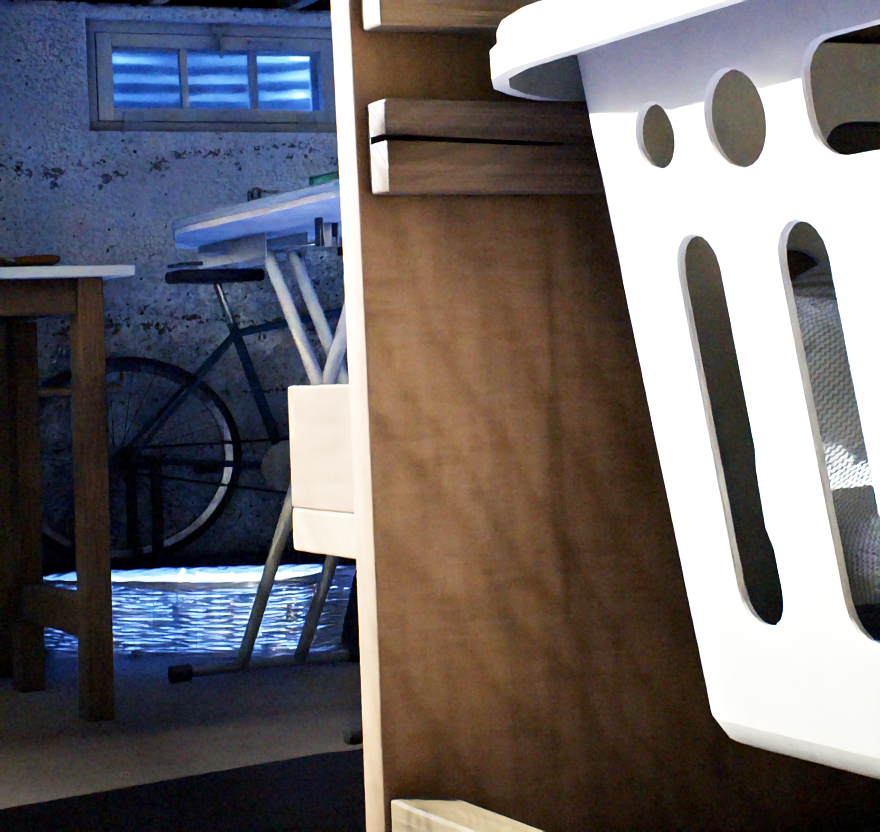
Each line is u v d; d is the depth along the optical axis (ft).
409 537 2.660
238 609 13.895
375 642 2.636
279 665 13.221
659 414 2.470
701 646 2.470
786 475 2.249
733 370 2.687
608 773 2.741
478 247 2.738
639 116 2.403
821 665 2.247
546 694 2.716
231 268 22.172
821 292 2.367
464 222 2.733
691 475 2.419
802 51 2.107
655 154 2.699
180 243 13.580
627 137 2.429
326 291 22.575
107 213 21.679
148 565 20.594
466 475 2.700
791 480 2.242
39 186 21.421
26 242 21.318
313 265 22.548
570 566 2.747
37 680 12.917
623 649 2.767
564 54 2.330
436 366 2.697
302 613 13.777
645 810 2.758
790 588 2.276
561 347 2.773
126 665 13.841
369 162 2.680
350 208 2.700
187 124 22.302
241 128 22.542
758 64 2.177
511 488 2.724
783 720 2.328
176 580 14.743
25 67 21.496
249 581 13.827
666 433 2.458
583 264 2.799
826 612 2.223
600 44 2.268
